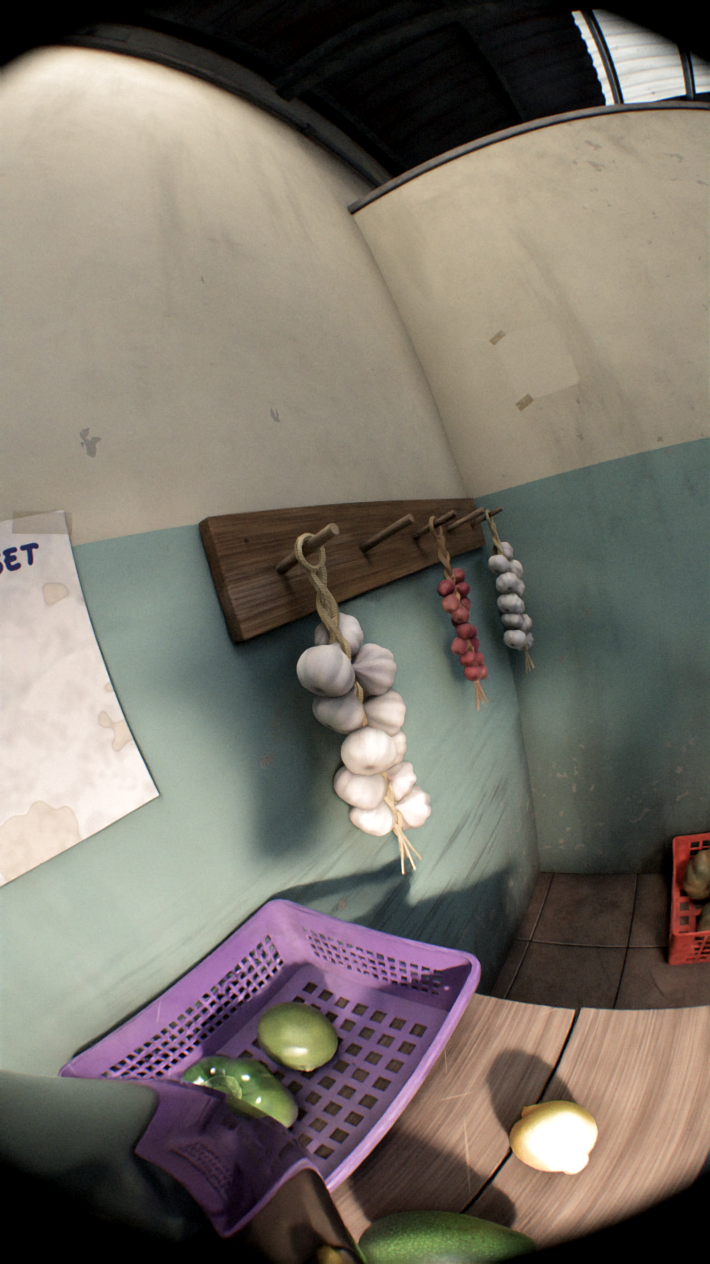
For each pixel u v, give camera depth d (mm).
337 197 802
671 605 755
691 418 610
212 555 352
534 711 1027
